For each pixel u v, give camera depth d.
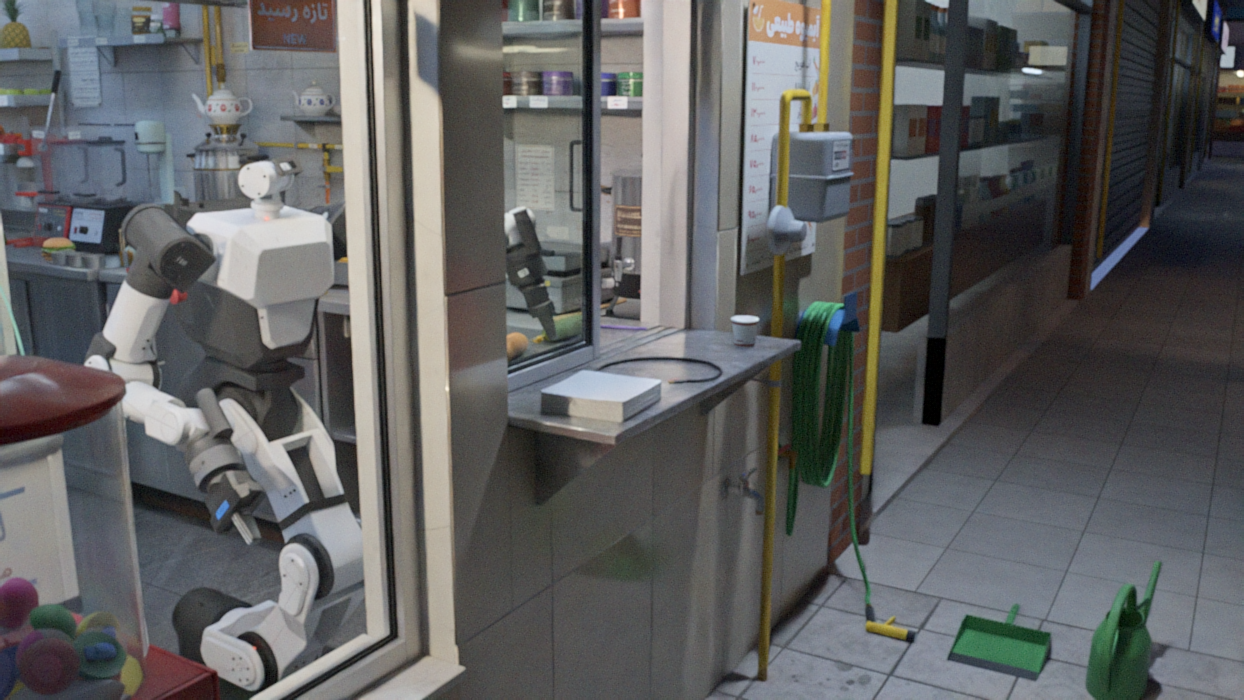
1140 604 2.954
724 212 2.594
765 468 3.018
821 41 2.782
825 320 3.060
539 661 2.107
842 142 2.766
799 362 3.066
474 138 1.748
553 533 2.096
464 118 1.721
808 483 3.235
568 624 2.187
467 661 1.899
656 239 2.668
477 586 1.899
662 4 2.542
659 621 2.549
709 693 2.875
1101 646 2.805
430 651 1.904
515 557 1.992
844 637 3.175
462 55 1.698
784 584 3.267
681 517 2.586
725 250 2.624
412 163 1.719
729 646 2.945
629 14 3.203
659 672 2.582
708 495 2.706
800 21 2.832
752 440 2.912
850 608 3.357
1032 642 3.126
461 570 1.853
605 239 3.551
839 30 3.127
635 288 3.075
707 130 2.547
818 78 2.811
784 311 3.003
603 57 3.429
